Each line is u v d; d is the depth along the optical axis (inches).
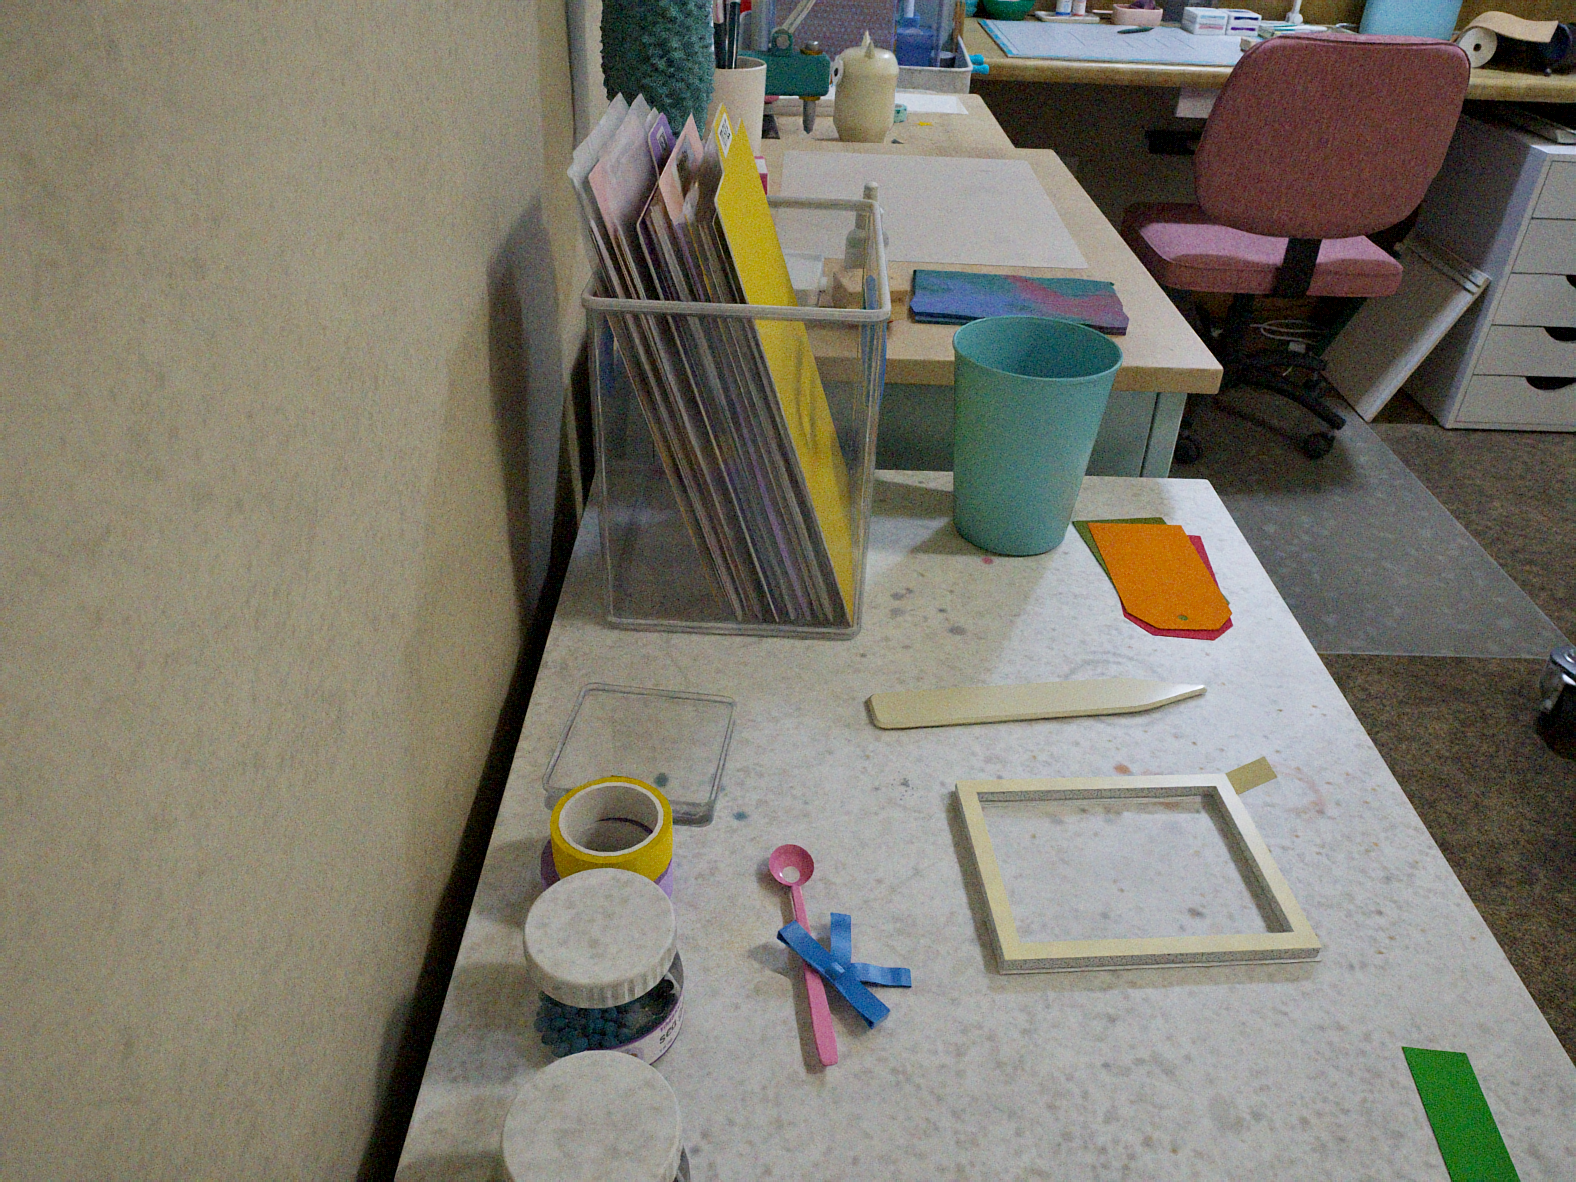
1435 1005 14.72
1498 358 100.49
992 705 19.17
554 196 23.32
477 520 17.80
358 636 12.69
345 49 11.82
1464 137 102.24
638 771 17.77
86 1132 7.71
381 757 13.57
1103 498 25.43
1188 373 25.65
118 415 7.87
